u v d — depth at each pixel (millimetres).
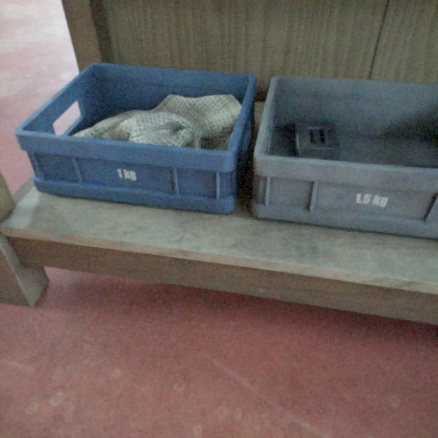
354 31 796
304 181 541
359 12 774
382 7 762
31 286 694
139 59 914
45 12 2043
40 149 584
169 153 545
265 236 570
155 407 573
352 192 538
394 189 523
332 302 576
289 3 786
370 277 519
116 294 721
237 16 818
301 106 742
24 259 650
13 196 679
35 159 600
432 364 617
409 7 755
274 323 671
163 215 607
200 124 716
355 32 797
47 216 609
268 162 524
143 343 647
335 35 806
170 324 673
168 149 543
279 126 775
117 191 607
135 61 919
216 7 815
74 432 551
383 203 539
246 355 629
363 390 588
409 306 551
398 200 532
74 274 758
